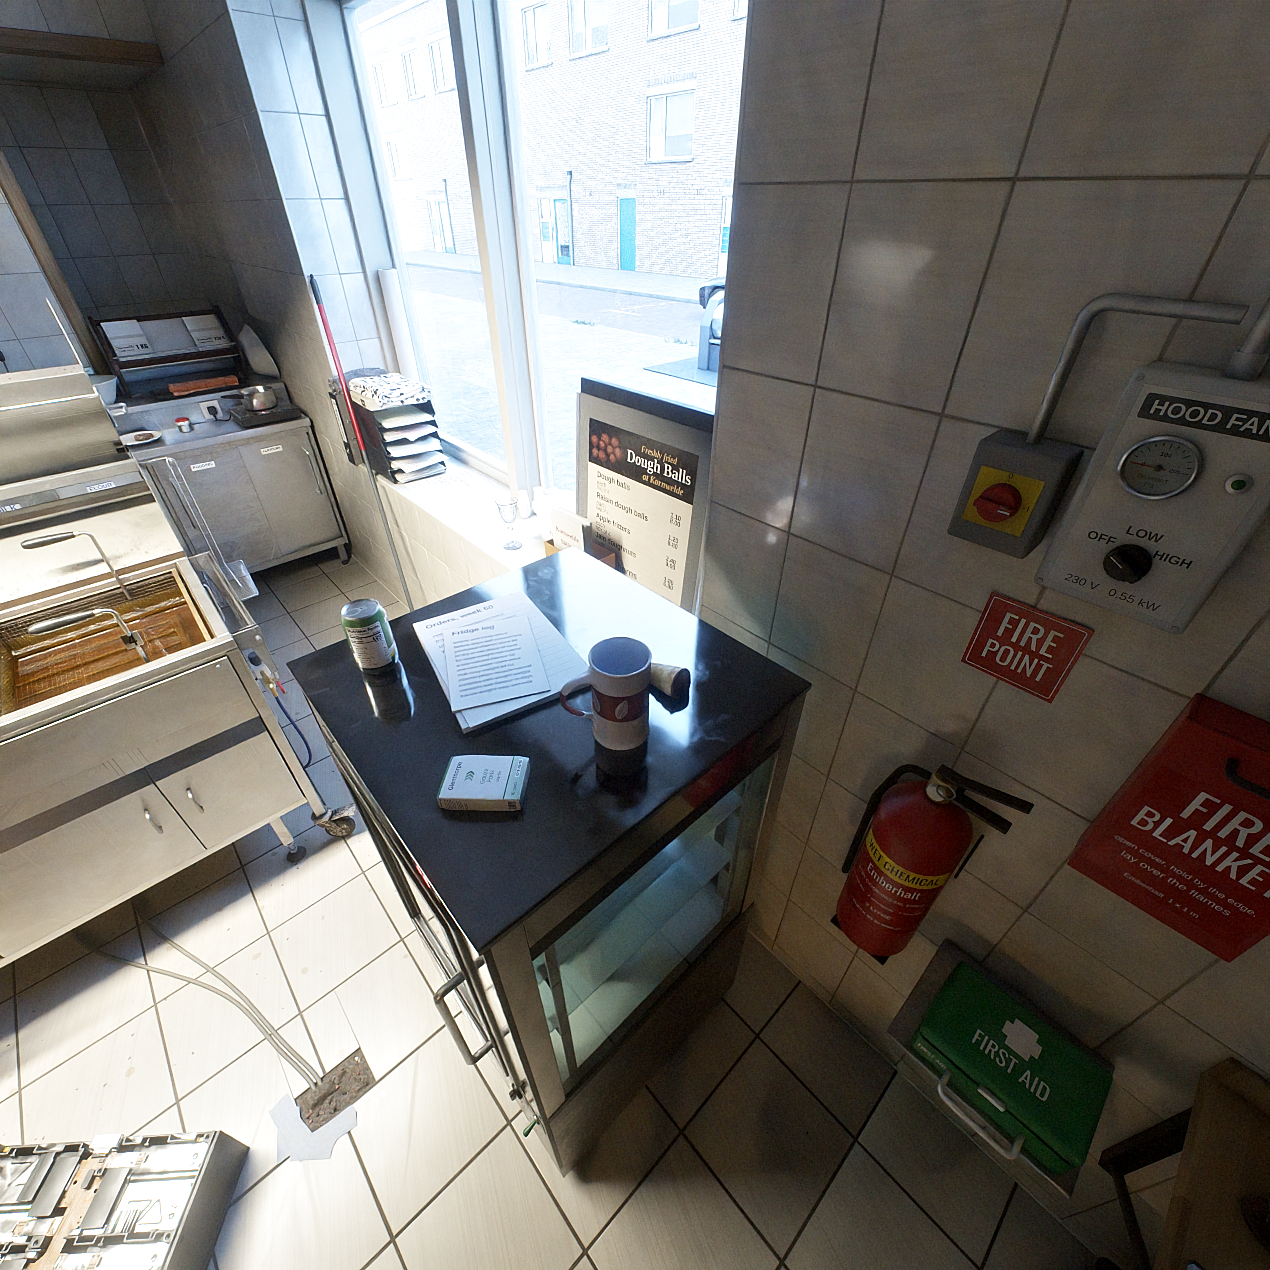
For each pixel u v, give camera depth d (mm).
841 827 1260
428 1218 1252
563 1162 1212
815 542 1004
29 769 1297
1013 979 1074
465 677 897
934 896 987
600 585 1145
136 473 2664
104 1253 1107
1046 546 741
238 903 1824
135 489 1802
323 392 2721
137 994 1607
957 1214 1259
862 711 1082
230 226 2751
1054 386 636
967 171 643
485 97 1573
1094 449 664
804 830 1361
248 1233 1228
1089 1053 993
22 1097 1412
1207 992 816
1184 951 818
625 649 788
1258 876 649
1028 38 564
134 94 3078
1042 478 656
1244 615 623
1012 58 579
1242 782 598
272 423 2935
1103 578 648
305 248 2249
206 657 1457
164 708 1438
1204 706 659
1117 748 776
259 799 1734
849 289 790
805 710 1193
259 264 2655
